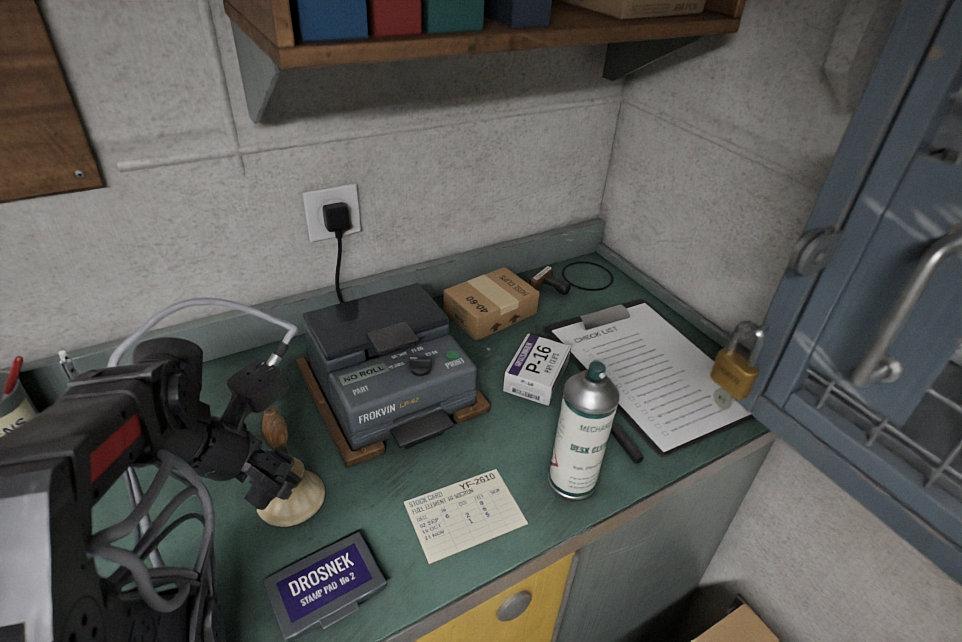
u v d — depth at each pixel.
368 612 0.628
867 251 0.460
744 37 0.853
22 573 0.254
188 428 0.517
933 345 0.437
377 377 0.791
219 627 0.523
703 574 1.263
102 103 0.683
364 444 0.789
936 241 0.417
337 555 0.660
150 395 0.452
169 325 0.878
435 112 0.911
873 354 0.432
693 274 1.064
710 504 1.011
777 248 0.902
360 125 0.860
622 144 1.129
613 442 0.839
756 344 0.542
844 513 0.929
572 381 0.679
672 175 1.042
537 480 0.778
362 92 0.834
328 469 0.770
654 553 1.000
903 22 0.395
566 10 0.752
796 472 0.987
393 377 0.793
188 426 0.513
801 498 0.993
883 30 0.689
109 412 0.380
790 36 0.795
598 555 0.865
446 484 0.764
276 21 0.506
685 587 1.244
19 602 0.252
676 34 0.745
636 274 1.167
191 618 0.486
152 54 0.682
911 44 0.394
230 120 0.762
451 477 0.773
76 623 0.273
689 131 0.981
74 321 0.803
